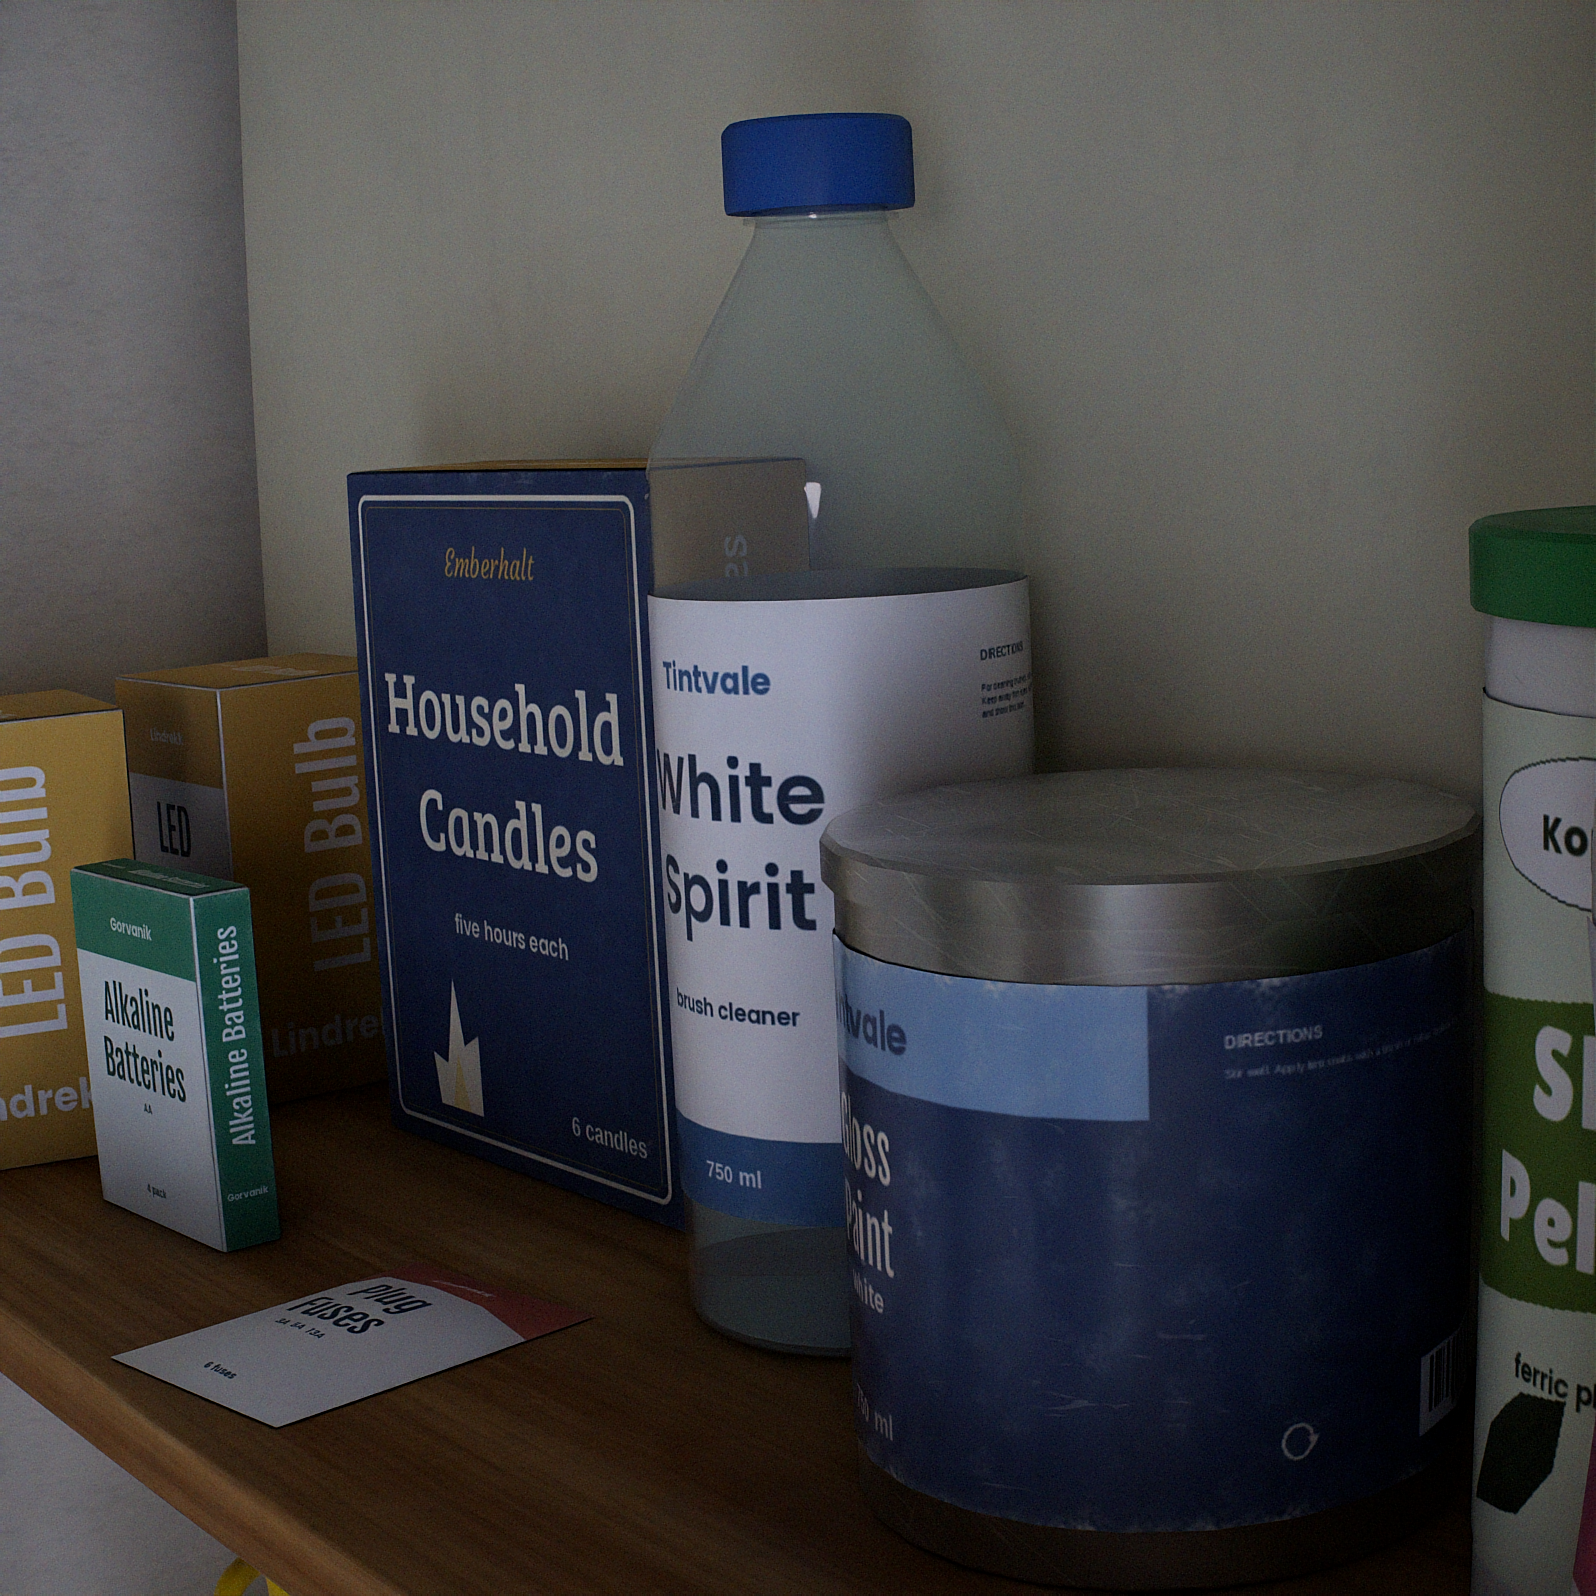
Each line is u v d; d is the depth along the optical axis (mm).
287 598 895
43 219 848
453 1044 708
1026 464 598
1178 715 570
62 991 710
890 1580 443
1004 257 595
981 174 597
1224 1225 420
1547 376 481
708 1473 492
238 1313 589
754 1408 524
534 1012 675
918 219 616
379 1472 497
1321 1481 430
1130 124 558
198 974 622
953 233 607
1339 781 491
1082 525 586
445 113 778
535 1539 465
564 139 729
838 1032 467
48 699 741
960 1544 445
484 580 667
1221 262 543
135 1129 657
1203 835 443
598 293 725
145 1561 910
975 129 596
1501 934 380
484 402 778
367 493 706
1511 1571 384
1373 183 508
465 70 766
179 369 882
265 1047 764
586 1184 667
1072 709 596
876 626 523
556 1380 543
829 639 523
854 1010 453
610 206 715
